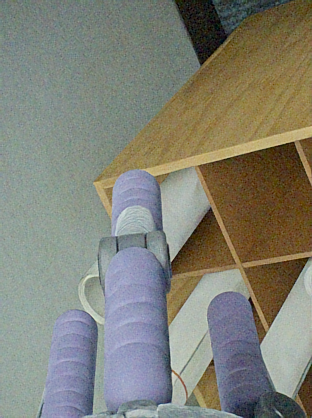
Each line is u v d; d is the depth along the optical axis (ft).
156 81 4.559
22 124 3.780
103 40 4.279
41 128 3.865
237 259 3.695
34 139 3.822
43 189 3.819
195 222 3.727
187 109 4.061
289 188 4.102
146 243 0.729
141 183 0.859
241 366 0.848
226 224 3.660
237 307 0.923
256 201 3.865
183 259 3.983
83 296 3.416
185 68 4.777
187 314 3.762
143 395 0.603
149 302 0.668
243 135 3.450
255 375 0.839
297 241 3.641
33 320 3.663
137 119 4.391
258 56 4.255
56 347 0.906
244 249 3.736
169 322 4.011
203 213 3.793
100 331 3.962
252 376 0.836
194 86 4.321
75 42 4.120
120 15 4.410
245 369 0.843
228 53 4.543
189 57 4.821
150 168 3.635
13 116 3.747
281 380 3.252
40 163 3.828
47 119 3.902
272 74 3.924
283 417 0.798
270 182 3.979
